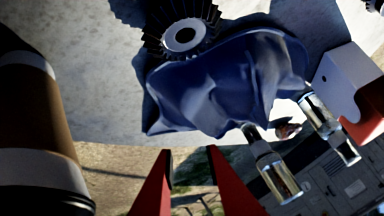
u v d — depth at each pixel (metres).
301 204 3.164
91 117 0.205
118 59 0.185
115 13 0.163
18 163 0.079
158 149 1.936
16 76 0.116
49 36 0.146
